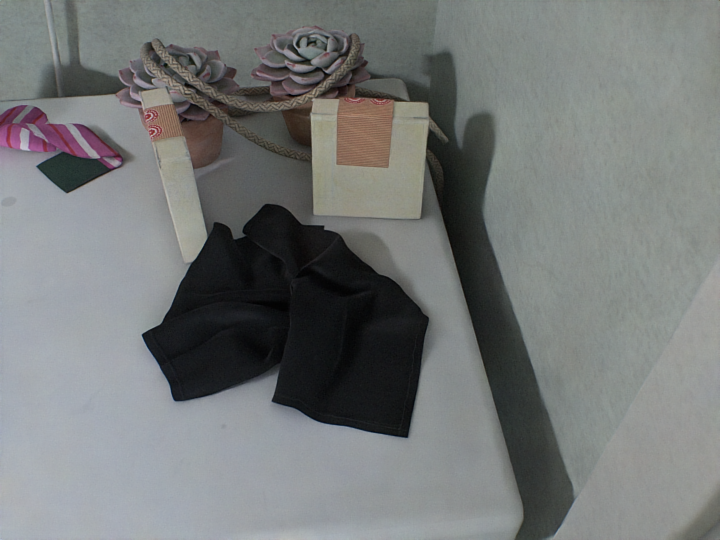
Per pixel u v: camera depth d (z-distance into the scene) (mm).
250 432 478
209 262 556
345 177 584
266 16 779
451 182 794
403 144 555
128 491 449
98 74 809
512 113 557
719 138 291
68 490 449
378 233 606
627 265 382
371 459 465
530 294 548
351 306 535
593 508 410
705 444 287
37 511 440
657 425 326
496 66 590
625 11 361
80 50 784
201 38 790
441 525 440
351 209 612
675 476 313
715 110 292
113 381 504
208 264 556
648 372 368
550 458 532
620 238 387
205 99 588
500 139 595
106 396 496
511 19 542
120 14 759
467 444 473
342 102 546
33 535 430
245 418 485
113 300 554
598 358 430
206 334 520
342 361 513
